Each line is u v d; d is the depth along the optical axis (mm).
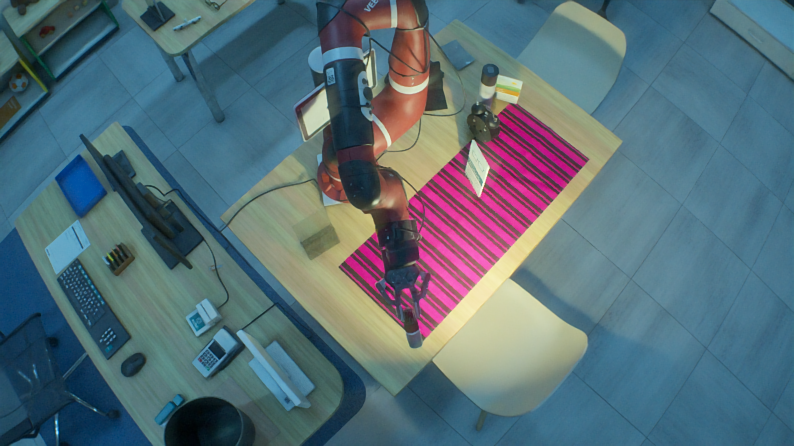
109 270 1898
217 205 2811
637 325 2513
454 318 1578
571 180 1751
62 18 3015
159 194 2023
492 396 1776
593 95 2273
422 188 1745
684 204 2771
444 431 2345
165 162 2925
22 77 2998
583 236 2709
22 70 3145
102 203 2013
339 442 2331
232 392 1720
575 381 2417
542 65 2350
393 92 1398
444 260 1649
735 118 3006
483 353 1858
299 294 1614
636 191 2806
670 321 2513
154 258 1917
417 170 1773
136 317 1825
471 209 1708
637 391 2381
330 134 1453
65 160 2956
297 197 1742
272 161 2910
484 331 1887
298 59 3189
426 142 1814
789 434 2222
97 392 2403
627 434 2299
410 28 1131
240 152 2937
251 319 1825
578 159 1781
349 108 1066
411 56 1229
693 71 3151
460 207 1717
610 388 2395
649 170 2857
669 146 2920
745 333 2462
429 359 1532
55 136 3033
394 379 1510
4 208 2834
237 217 1717
